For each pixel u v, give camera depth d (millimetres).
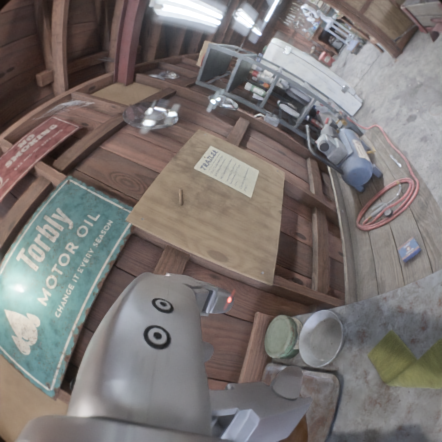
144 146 868
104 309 467
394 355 166
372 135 986
